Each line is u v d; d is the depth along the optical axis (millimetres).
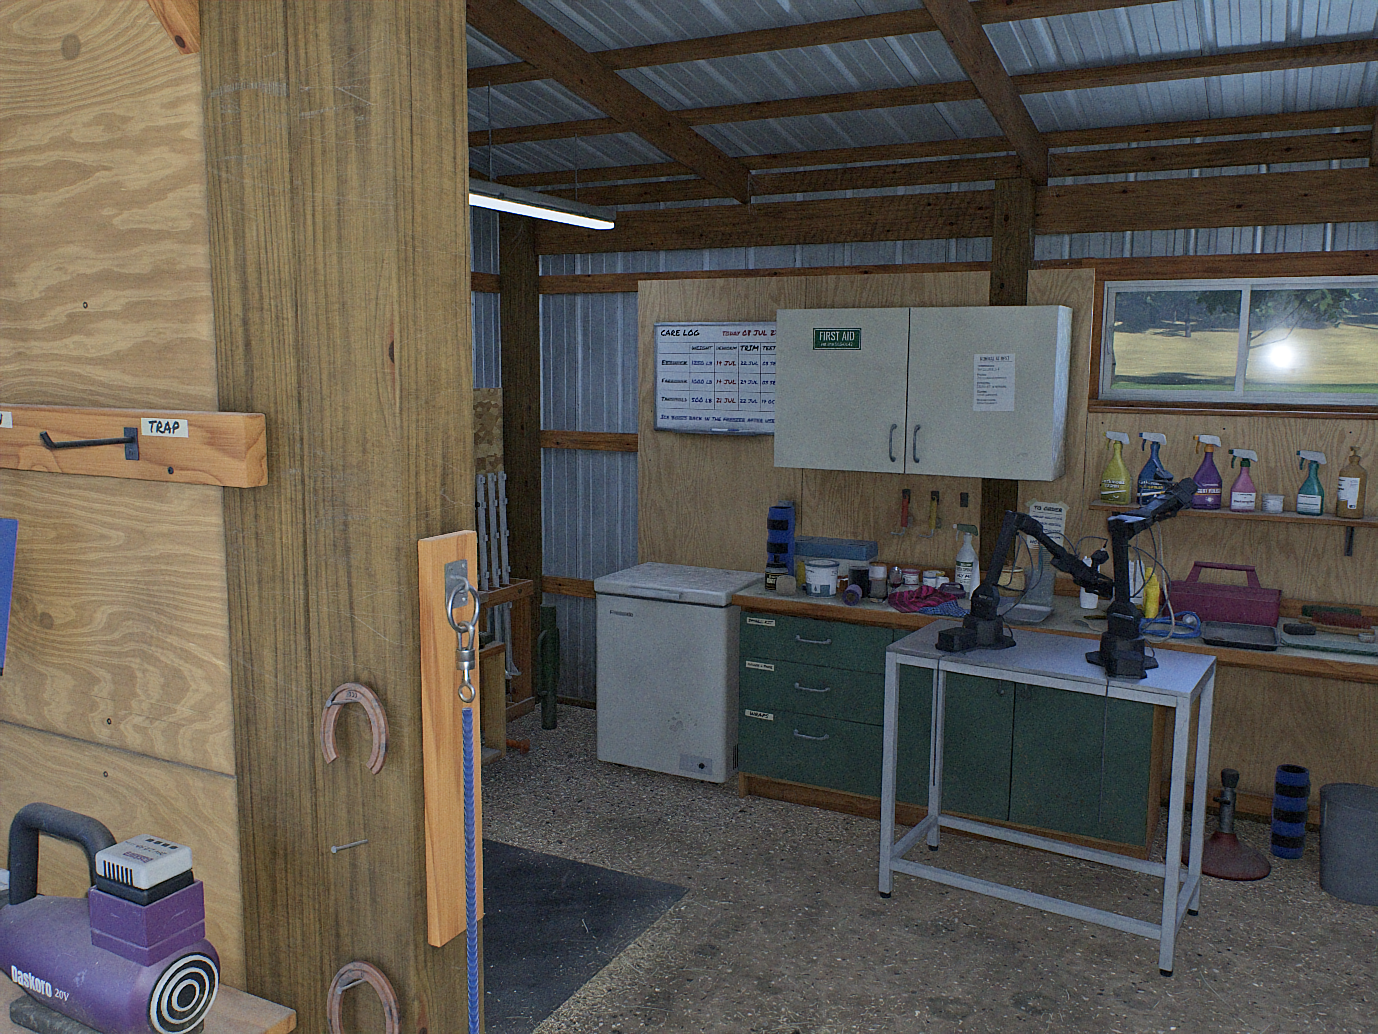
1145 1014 3134
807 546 4718
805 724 4450
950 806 4220
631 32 3761
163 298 1469
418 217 1318
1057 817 4045
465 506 1431
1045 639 3798
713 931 3571
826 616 4379
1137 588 4386
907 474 4765
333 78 1298
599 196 5435
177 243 1445
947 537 4719
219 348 1431
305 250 1348
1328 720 4156
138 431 1461
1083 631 3929
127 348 1511
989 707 4110
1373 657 3611
